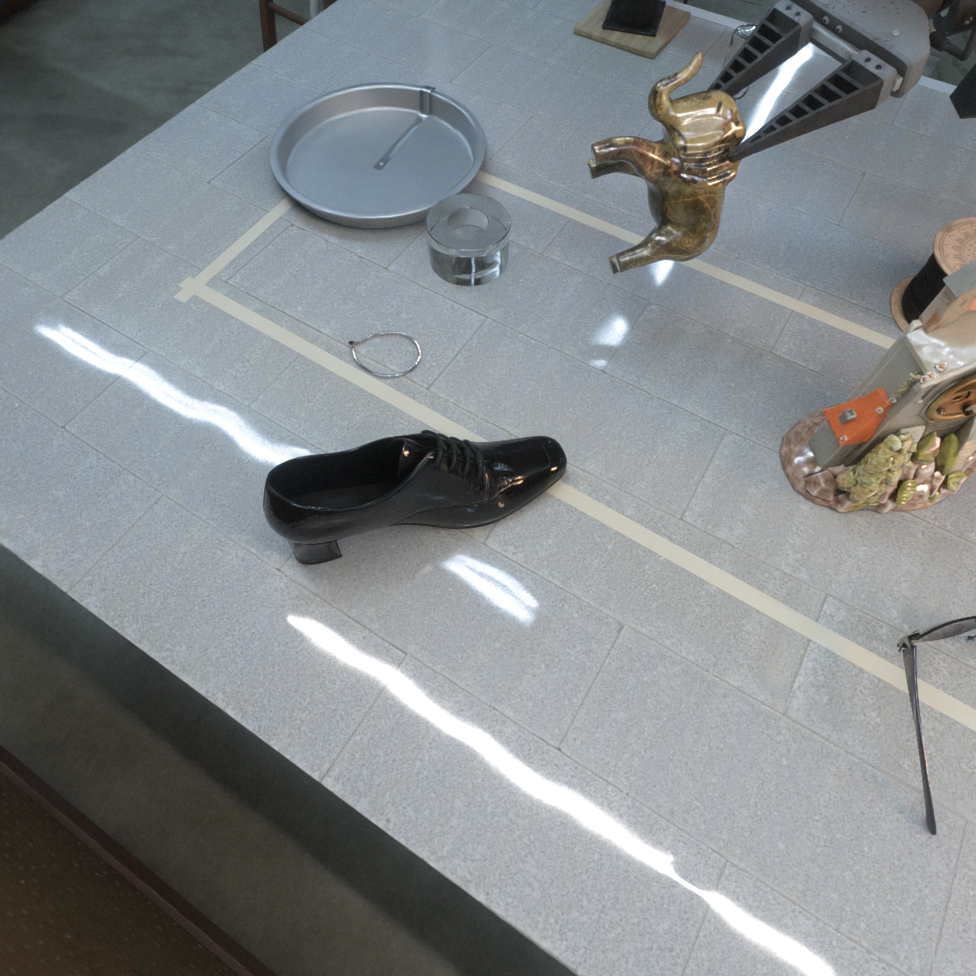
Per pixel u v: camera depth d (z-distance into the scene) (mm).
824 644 518
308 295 699
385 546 559
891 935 427
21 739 1166
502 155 812
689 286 705
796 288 704
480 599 536
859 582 543
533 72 898
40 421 621
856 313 686
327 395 635
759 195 776
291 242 738
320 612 531
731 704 496
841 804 463
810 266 719
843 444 522
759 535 564
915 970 418
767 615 530
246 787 1128
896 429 513
